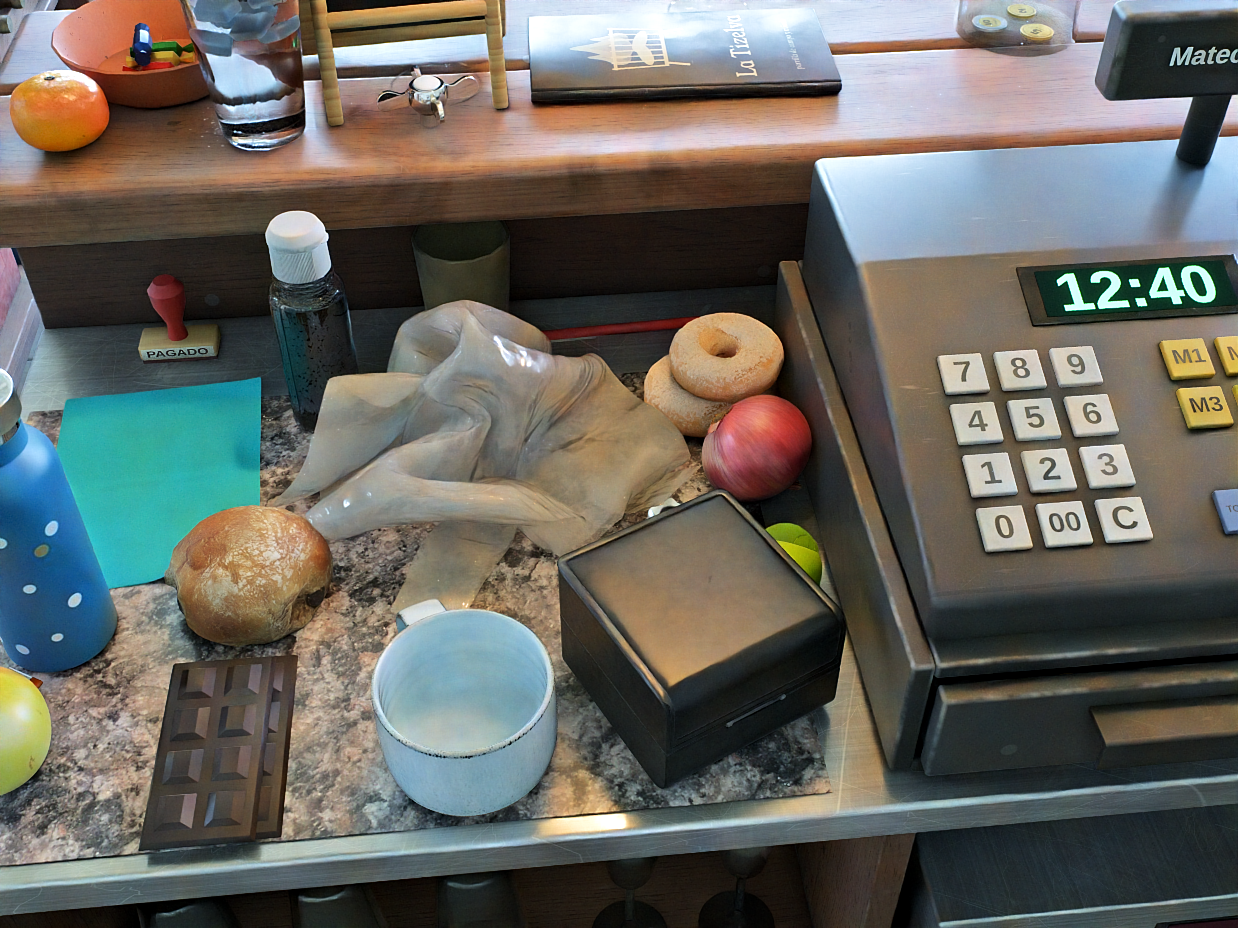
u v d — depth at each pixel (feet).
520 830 2.571
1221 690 2.495
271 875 2.543
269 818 2.571
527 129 3.311
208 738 2.674
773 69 3.448
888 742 2.634
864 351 2.763
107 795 2.623
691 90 3.392
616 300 3.797
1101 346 2.699
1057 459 2.555
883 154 3.273
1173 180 3.010
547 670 2.571
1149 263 2.796
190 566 2.856
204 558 2.850
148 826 2.531
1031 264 2.794
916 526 2.500
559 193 3.251
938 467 2.552
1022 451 2.574
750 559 2.672
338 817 2.586
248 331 3.697
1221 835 3.233
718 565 2.660
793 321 3.237
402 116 3.359
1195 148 3.034
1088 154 3.092
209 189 3.157
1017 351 2.673
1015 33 3.683
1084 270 2.781
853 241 2.843
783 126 3.319
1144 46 2.838
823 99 3.418
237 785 2.594
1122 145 3.121
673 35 3.587
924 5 3.811
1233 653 2.502
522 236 3.670
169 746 2.661
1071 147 3.115
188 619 2.856
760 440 3.023
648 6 3.809
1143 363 2.681
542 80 3.407
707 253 3.766
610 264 3.759
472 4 3.242
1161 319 2.735
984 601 2.429
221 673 2.791
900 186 2.994
